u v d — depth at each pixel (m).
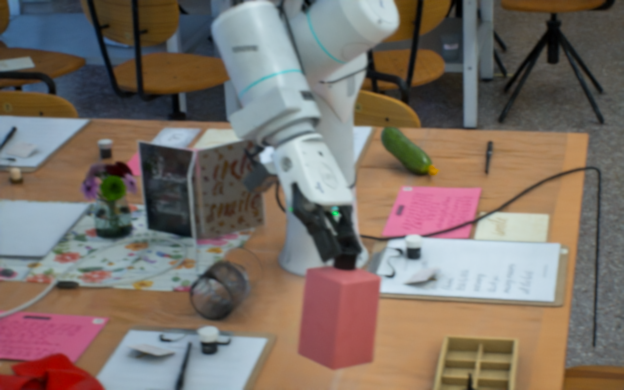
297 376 2.090
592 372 2.658
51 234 2.614
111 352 2.187
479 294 2.305
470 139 3.019
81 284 2.405
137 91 4.291
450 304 2.288
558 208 2.642
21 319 2.306
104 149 2.999
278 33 1.957
